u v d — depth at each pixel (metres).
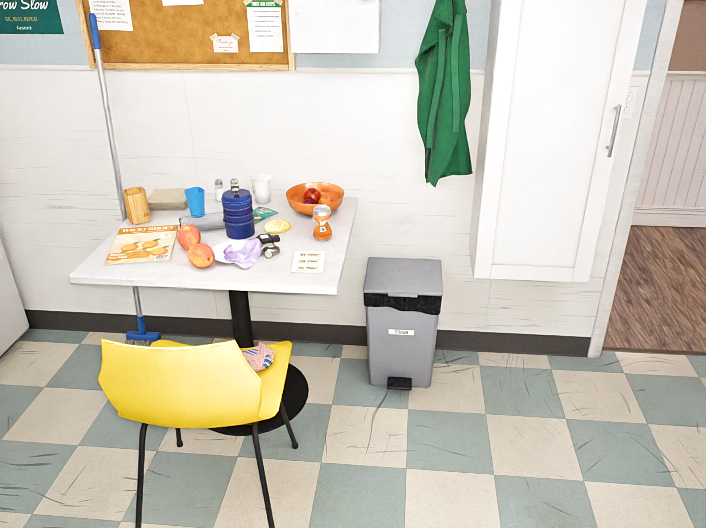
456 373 2.600
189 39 2.189
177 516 1.980
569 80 1.901
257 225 2.183
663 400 2.438
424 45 2.050
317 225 2.054
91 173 2.505
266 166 2.412
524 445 2.235
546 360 2.671
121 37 2.210
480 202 2.141
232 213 2.034
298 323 2.766
